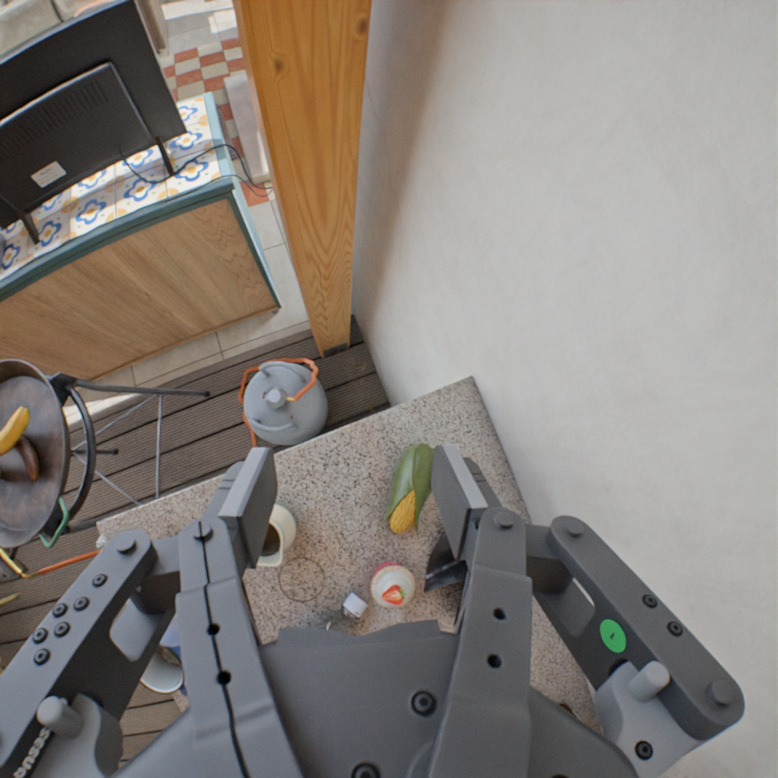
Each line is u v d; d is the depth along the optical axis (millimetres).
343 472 495
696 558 222
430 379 787
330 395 1410
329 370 1429
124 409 1255
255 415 1029
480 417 546
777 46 64
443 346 636
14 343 708
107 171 610
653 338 220
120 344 1048
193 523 71
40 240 551
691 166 143
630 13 119
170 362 1323
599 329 270
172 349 1335
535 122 237
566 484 398
